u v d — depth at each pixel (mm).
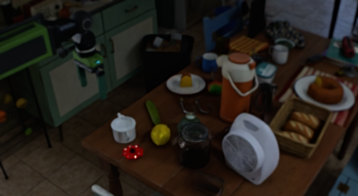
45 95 2450
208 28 2067
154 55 2643
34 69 2335
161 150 1500
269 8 4260
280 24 2055
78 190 2451
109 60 2718
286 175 1357
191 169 1417
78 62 1234
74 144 2764
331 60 1879
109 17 2507
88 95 2730
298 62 1897
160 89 1793
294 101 1557
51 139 2828
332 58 1853
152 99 1741
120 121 1514
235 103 1496
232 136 1254
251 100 1684
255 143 1208
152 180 1395
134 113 1678
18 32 1001
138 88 3193
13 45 975
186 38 2774
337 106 1592
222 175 1384
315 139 1467
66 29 1067
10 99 2534
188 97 1731
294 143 1412
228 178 1371
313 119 1489
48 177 2556
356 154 1831
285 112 1550
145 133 1578
